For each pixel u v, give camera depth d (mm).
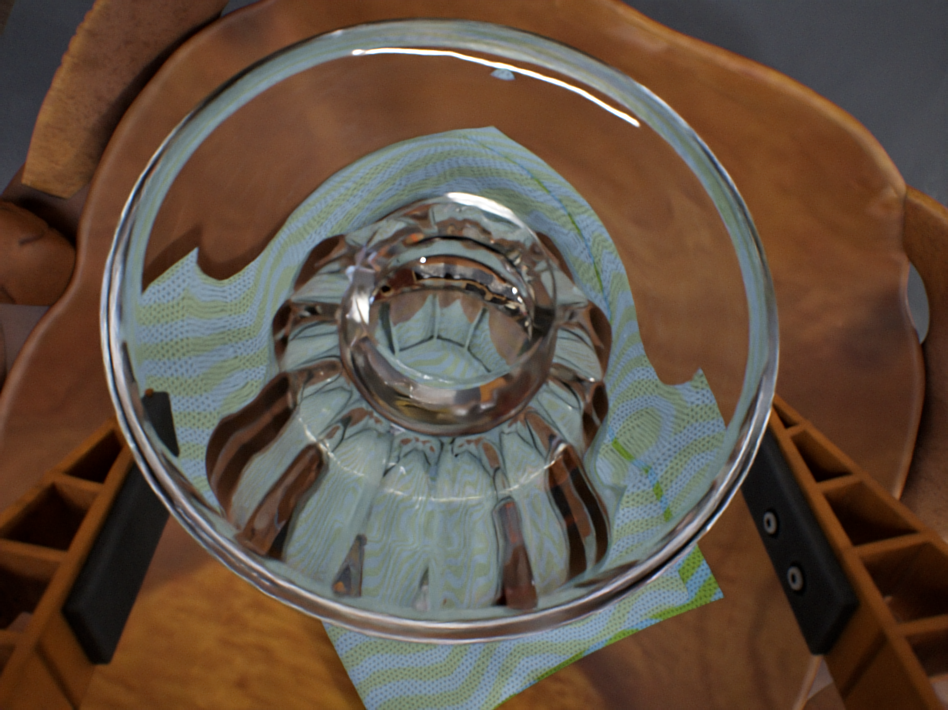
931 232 218
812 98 205
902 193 215
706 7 292
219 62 232
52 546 81
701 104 222
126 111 225
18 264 209
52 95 216
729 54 206
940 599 76
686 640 271
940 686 221
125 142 224
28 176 226
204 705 245
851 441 255
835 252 244
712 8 293
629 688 275
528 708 276
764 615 258
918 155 301
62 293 226
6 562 72
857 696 71
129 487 79
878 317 250
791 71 296
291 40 237
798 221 241
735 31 294
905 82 299
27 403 230
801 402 266
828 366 261
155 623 253
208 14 224
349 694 267
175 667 248
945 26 298
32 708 62
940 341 237
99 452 85
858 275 246
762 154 228
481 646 277
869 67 297
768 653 254
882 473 247
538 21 217
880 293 247
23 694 61
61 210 233
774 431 89
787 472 84
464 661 275
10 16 278
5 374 236
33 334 225
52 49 279
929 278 230
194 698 245
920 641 68
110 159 223
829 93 297
